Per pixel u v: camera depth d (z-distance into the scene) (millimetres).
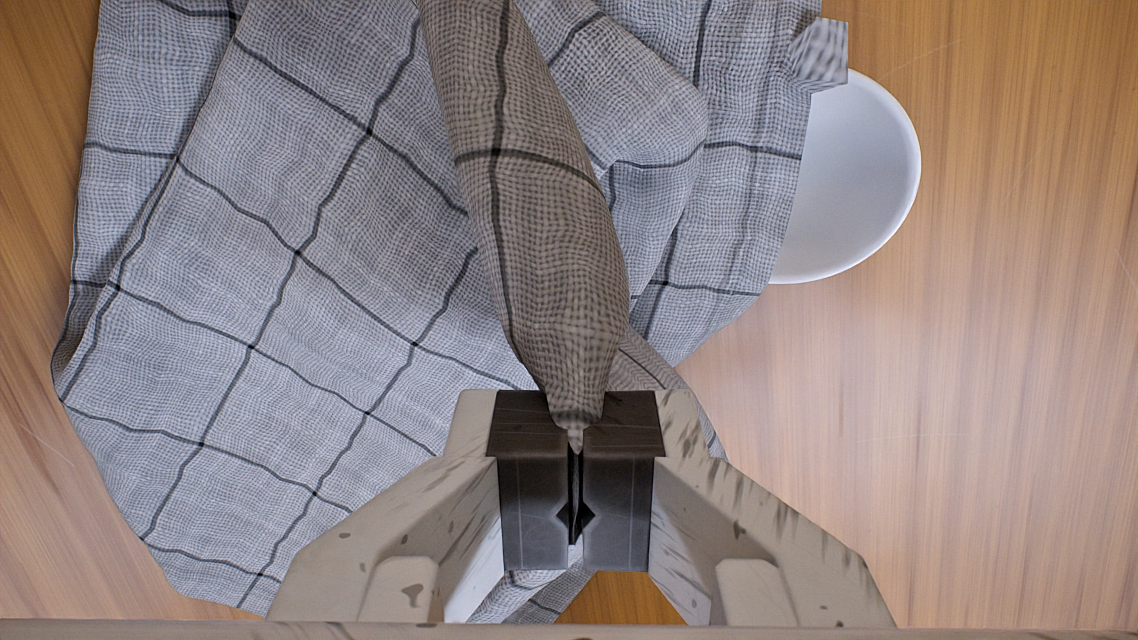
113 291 172
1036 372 205
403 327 171
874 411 208
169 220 169
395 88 151
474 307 167
